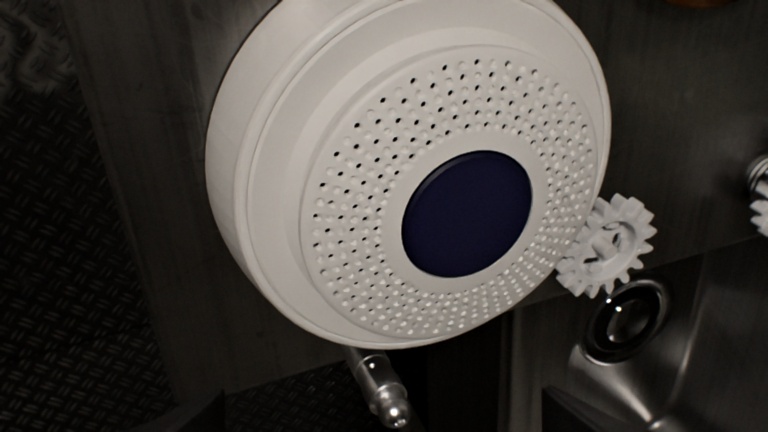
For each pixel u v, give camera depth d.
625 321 0.531
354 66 0.145
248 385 0.206
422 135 0.144
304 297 0.169
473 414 0.372
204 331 0.191
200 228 0.175
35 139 1.008
